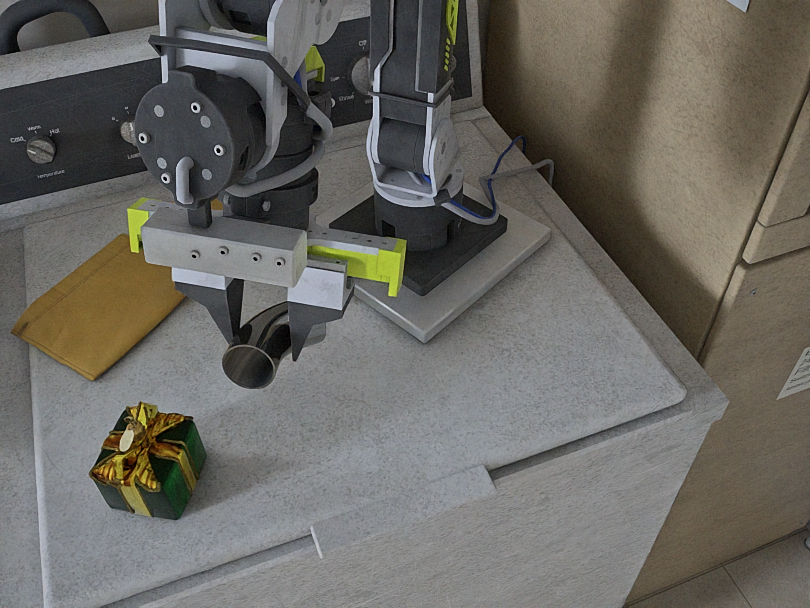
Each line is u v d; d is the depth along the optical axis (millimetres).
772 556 1575
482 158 972
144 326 770
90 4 943
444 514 643
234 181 407
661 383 720
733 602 1510
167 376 737
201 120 386
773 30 653
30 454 709
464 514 708
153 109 394
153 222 428
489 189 877
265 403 713
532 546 823
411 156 716
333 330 775
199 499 645
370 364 743
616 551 934
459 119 1080
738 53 700
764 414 1061
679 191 842
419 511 638
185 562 608
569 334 765
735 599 1514
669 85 807
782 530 1508
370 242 497
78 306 798
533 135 1139
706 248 824
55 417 706
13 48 935
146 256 435
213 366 745
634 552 962
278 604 697
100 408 712
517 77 1136
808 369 1010
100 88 914
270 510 637
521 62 1111
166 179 407
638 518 883
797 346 950
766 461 1196
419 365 741
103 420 703
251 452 676
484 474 661
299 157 465
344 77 1010
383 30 655
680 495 1158
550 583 926
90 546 617
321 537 624
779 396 1036
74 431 695
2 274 878
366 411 705
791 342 936
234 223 433
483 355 748
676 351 781
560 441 688
